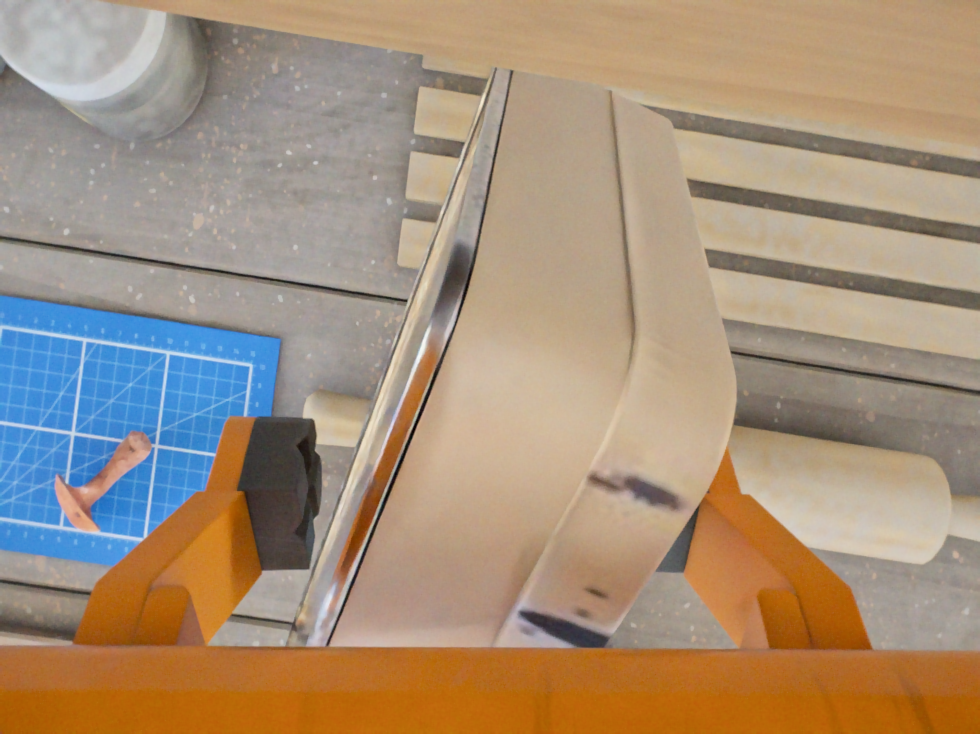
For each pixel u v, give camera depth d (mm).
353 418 474
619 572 123
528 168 143
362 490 191
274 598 511
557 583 126
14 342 505
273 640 511
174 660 102
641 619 517
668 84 59
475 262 113
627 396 112
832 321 512
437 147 516
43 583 508
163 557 122
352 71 515
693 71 56
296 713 97
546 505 119
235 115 513
